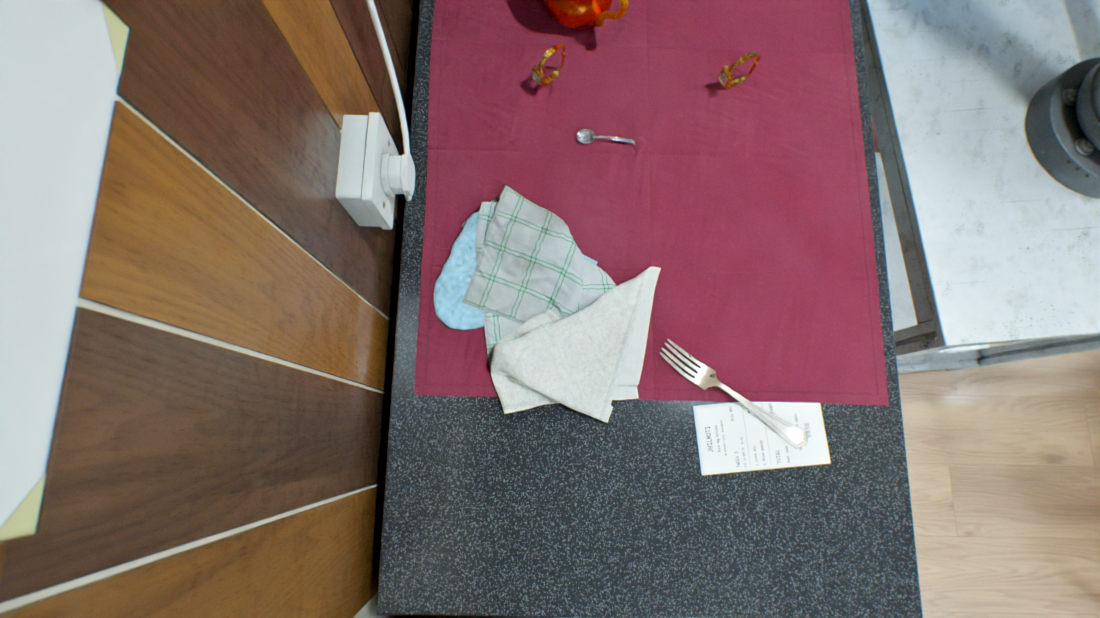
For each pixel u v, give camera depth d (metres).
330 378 0.549
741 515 0.691
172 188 0.302
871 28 0.951
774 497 0.695
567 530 0.684
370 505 0.698
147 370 0.285
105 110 0.256
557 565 0.676
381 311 0.730
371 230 0.676
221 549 0.358
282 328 0.440
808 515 0.692
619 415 0.712
